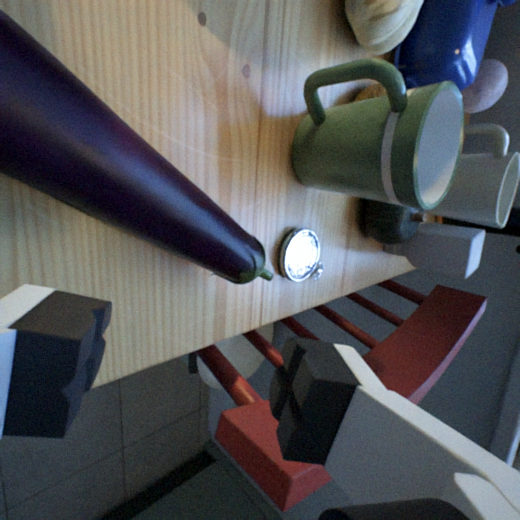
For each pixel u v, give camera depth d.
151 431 1.126
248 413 0.205
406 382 0.286
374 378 0.059
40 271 0.152
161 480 1.206
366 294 0.726
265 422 0.200
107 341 0.182
